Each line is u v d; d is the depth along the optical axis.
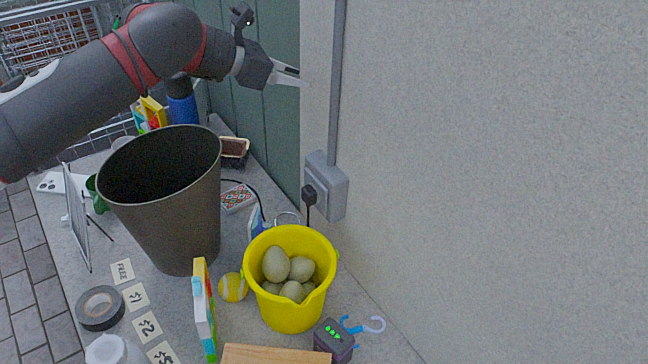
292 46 0.945
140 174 1.044
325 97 0.898
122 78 0.564
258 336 1.000
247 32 1.106
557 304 0.598
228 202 1.244
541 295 0.616
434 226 0.761
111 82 0.557
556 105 0.490
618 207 0.475
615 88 0.432
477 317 0.757
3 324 1.847
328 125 0.898
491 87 0.554
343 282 1.101
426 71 0.636
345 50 0.780
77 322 1.011
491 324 0.733
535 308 0.635
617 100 0.435
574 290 0.566
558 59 0.469
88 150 1.616
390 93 0.723
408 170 0.761
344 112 0.860
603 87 0.441
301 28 0.874
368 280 1.056
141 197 1.072
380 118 0.771
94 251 1.143
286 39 0.955
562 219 0.541
